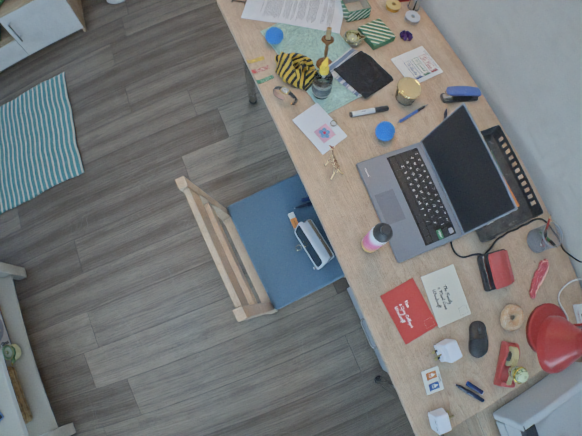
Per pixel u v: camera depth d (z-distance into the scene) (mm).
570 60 860
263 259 1420
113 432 1659
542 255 1138
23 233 1914
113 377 1732
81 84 2149
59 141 2044
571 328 702
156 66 2169
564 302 1097
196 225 1925
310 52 1319
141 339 1783
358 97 1275
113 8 2305
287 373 1746
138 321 1805
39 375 1605
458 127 1053
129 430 1665
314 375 1743
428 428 1010
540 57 963
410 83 1217
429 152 1186
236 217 1459
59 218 1936
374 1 1392
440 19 1344
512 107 1185
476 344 1037
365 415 1691
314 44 1328
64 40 2247
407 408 1028
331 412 1697
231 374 1744
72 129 2058
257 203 1473
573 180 1027
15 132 2066
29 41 2058
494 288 1098
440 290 1113
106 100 2115
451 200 1149
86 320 1801
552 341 708
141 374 1739
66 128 2060
